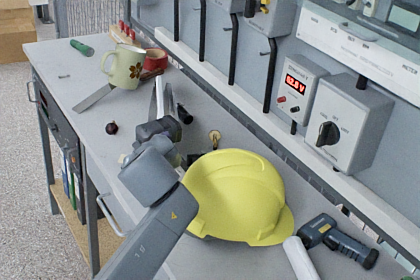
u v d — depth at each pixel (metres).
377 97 0.915
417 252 0.912
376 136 0.942
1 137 2.637
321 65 1.061
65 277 1.898
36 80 1.709
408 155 0.917
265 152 1.289
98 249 1.630
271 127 1.223
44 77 1.523
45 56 1.647
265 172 0.962
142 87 1.528
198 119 1.397
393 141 0.940
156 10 1.714
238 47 1.324
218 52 1.420
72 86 1.490
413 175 0.918
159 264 0.636
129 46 1.475
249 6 1.064
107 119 1.351
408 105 0.890
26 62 3.415
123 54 1.394
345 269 0.968
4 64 3.358
